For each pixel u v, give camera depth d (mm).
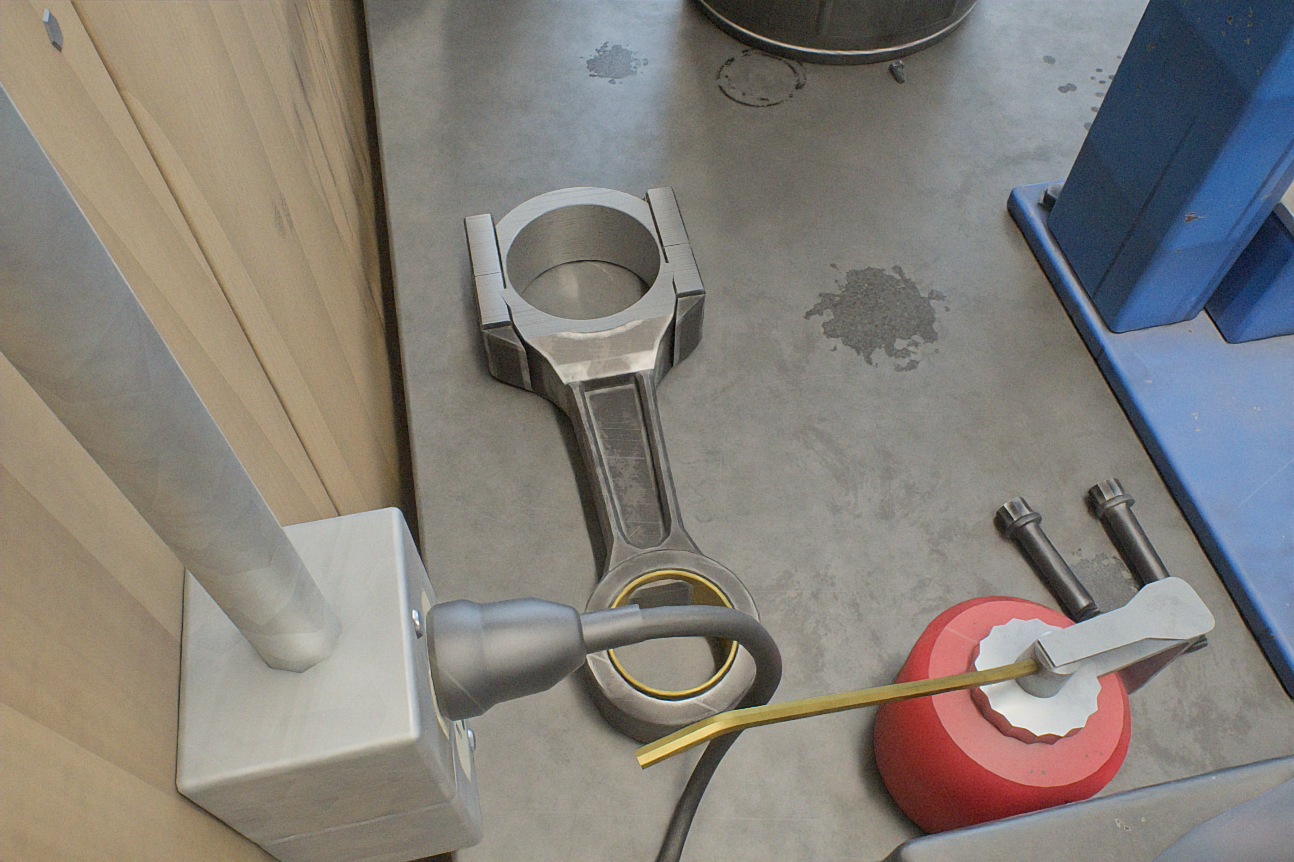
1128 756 460
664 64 727
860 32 692
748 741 463
